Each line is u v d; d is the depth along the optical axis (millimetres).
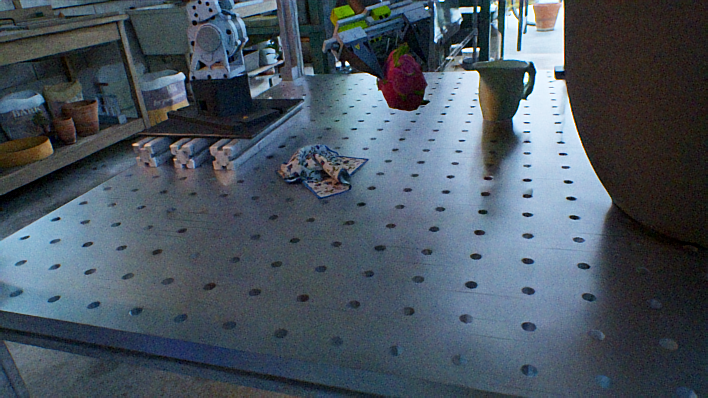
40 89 3228
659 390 353
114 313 488
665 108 419
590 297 457
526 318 432
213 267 549
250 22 2138
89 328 478
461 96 1097
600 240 533
